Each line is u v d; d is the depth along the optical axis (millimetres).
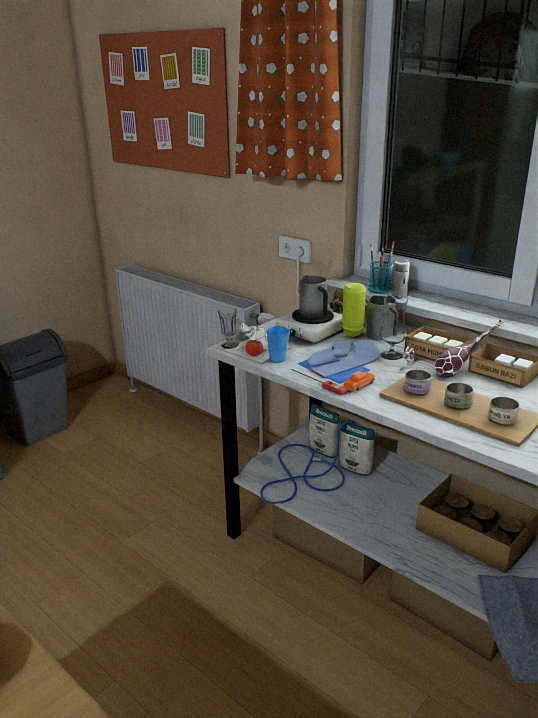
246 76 2319
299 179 2434
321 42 2076
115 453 3023
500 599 1811
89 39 2991
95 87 3077
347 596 2203
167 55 2667
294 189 2465
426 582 1878
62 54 3048
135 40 2770
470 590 1848
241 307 2713
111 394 3556
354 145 2276
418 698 1853
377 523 2116
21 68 2925
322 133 2210
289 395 2864
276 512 2414
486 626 1923
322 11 2032
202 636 2061
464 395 1701
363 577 2240
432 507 2139
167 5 2597
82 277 3464
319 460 2440
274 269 2674
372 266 2267
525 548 2000
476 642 1971
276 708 1831
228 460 2321
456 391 1775
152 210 3090
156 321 3152
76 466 2932
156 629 2089
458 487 2186
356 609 2151
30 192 3117
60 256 3332
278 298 2713
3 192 3019
